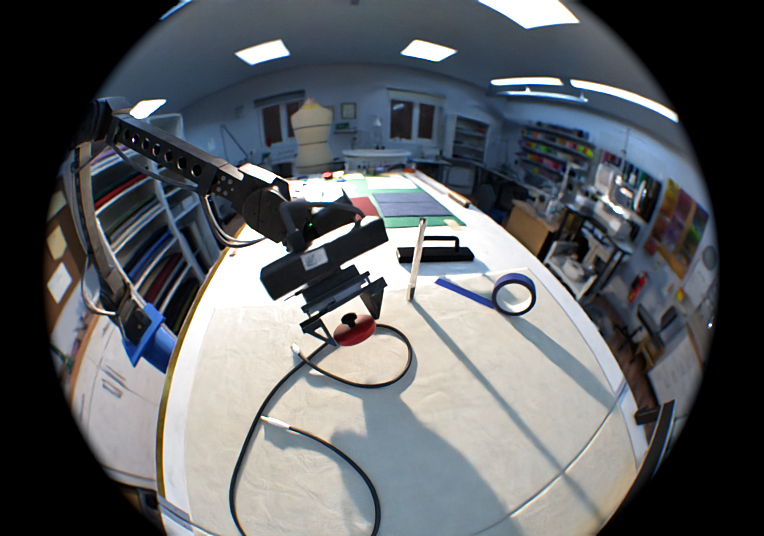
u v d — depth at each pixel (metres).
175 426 0.133
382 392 0.257
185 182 1.172
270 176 0.203
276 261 0.157
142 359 0.513
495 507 0.096
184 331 0.287
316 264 0.158
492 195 2.268
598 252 1.157
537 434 0.171
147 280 0.862
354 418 0.224
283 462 0.159
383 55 1.682
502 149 3.311
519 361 0.281
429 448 0.190
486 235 0.639
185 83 0.708
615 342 1.032
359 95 2.420
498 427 0.199
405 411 0.234
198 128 1.833
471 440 0.191
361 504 0.125
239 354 0.278
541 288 0.431
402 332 0.340
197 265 1.463
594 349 0.263
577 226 1.400
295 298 0.391
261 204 0.187
